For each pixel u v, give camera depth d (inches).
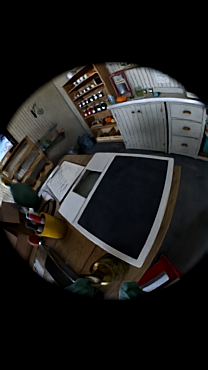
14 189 11.81
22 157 43.38
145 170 9.01
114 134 76.82
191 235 23.85
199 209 27.51
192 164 39.73
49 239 10.81
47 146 69.61
